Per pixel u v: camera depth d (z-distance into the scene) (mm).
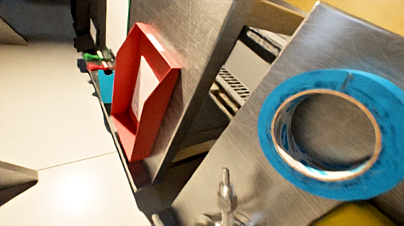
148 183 548
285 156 189
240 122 274
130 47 464
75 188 542
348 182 147
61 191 525
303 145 207
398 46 141
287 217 235
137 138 439
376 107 128
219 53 284
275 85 223
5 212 453
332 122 182
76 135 664
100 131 709
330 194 159
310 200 209
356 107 166
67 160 591
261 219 268
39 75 809
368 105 132
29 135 607
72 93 798
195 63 307
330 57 176
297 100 190
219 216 345
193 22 297
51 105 719
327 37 175
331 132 184
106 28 687
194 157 638
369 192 138
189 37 310
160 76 403
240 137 278
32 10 1182
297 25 374
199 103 358
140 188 532
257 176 263
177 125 383
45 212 479
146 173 568
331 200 192
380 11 740
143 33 440
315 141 196
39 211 477
